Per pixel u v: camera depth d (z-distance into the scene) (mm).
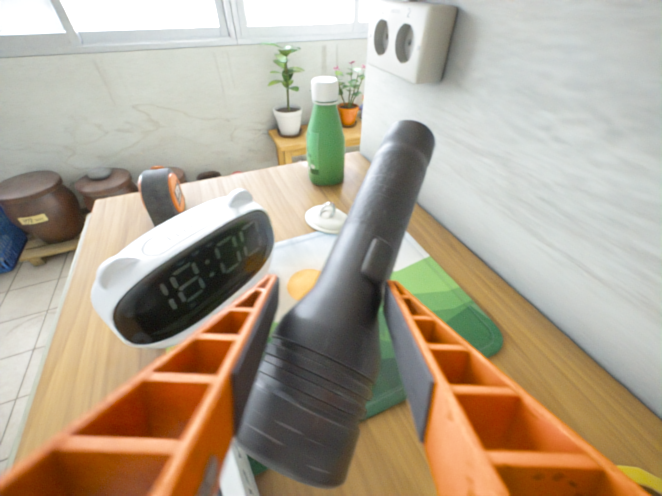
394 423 222
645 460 206
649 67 187
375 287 116
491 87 291
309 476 81
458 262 351
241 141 1828
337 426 88
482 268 344
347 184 484
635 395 244
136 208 428
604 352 257
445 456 57
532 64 251
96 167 1475
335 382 91
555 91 240
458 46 313
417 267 341
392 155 146
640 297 223
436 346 75
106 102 1447
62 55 1287
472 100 315
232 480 146
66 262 1508
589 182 234
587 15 209
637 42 189
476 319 288
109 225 398
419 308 96
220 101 1645
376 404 230
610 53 203
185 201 443
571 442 50
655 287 213
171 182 374
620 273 231
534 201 280
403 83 411
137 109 1515
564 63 229
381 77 456
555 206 264
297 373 92
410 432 218
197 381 58
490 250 345
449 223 399
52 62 1288
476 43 293
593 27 207
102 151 1566
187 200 445
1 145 1389
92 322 285
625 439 216
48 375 247
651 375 230
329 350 94
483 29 283
